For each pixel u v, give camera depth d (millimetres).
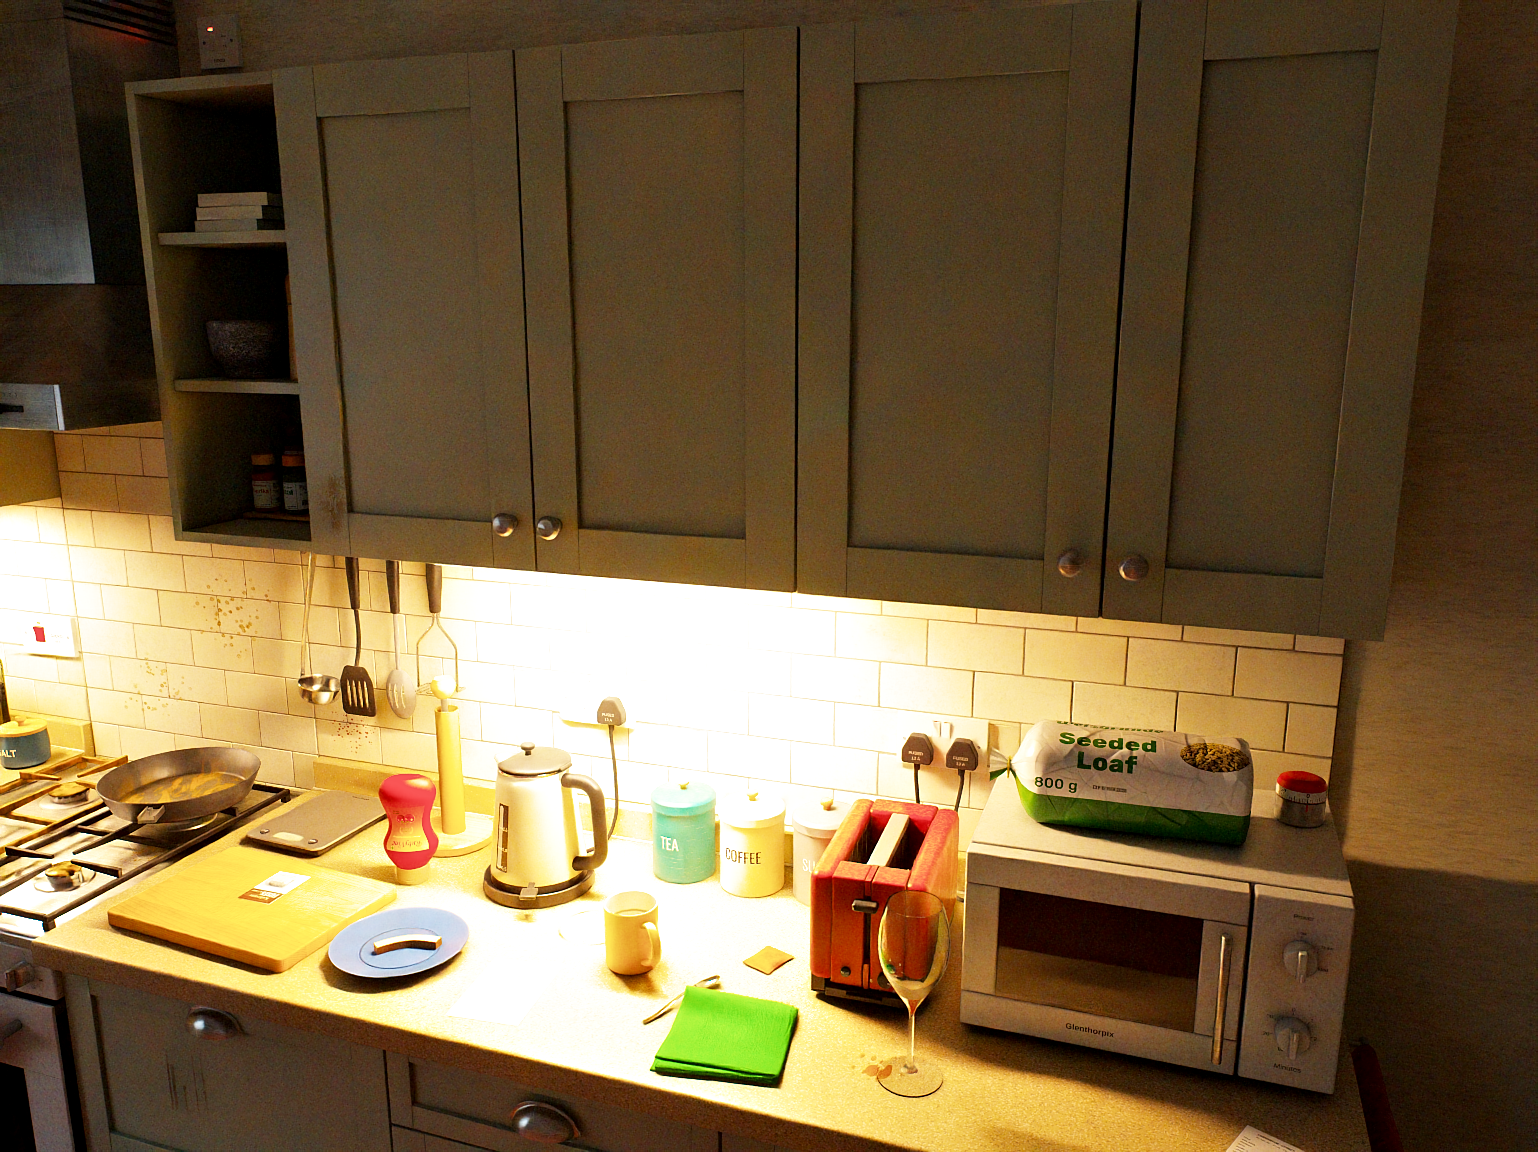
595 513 1691
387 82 1651
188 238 1862
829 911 1601
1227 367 1374
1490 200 1518
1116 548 1451
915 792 1918
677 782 1970
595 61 1544
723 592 1986
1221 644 1737
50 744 2501
